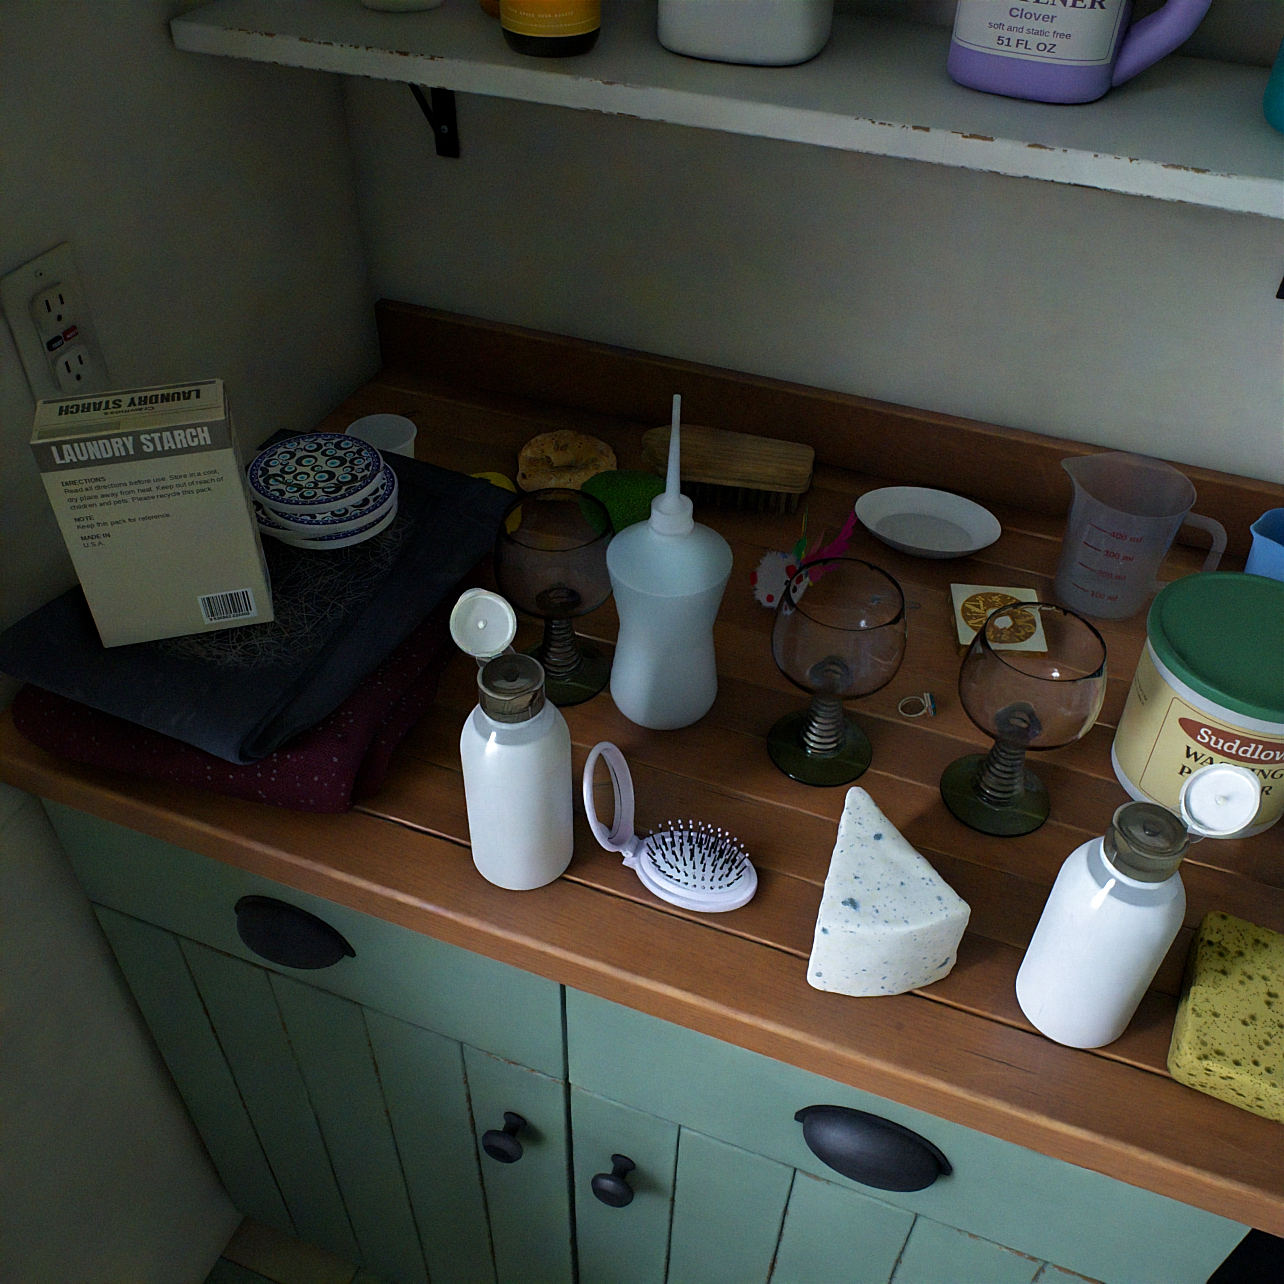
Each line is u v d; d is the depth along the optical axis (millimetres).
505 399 1211
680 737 866
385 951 863
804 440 1126
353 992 924
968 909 679
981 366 1040
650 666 921
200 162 946
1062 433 1051
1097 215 929
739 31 780
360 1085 1032
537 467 1077
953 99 755
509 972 817
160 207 918
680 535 1001
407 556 898
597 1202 1004
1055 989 666
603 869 777
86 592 760
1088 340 992
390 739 808
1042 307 989
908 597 990
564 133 1046
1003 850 795
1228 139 713
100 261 874
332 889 781
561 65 790
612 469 1087
